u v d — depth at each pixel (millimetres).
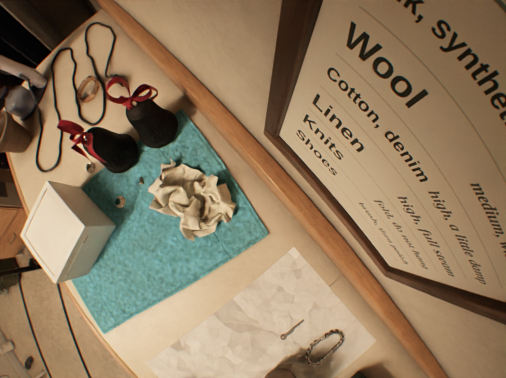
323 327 369
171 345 365
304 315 373
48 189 301
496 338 100
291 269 383
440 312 177
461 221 85
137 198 395
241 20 134
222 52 201
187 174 388
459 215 84
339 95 109
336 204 222
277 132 215
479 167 60
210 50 220
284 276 382
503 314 71
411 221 128
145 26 360
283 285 380
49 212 297
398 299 282
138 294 374
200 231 372
